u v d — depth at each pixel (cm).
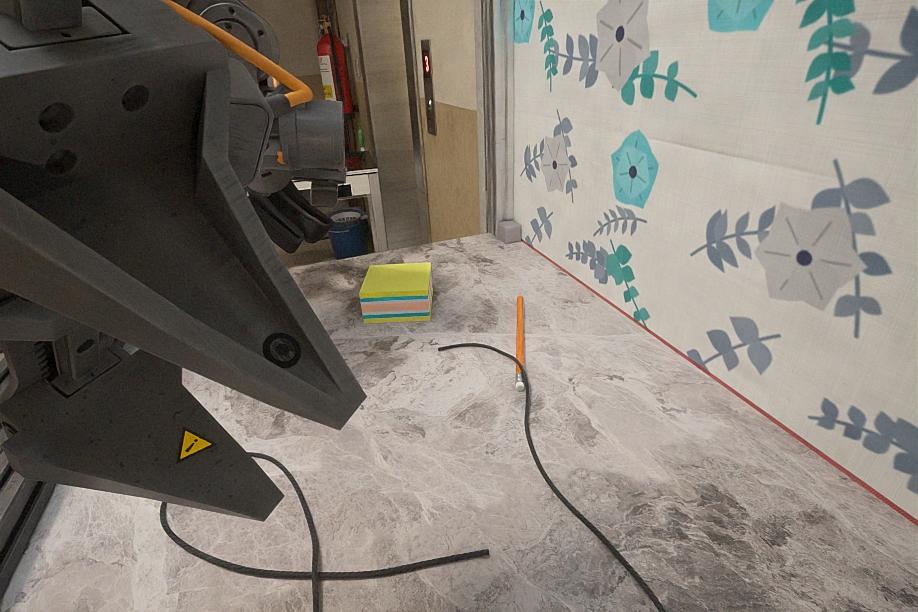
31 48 7.4
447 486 33.9
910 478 28.9
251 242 10.2
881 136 26.7
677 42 38.6
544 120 60.6
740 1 32.9
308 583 28.2
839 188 29.4
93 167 9.4
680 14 37.8
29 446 14.5
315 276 67.2
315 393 10.1
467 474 34.7
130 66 8.6
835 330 31.4
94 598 28.1
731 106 35.2
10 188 8.2
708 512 30.8
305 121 42.7
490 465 35.3
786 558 27.8
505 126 69.0
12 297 12.0
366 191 200.8
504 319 53.8
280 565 29.3
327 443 38.3
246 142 19.1
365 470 35.6
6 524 29.9
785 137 31.9
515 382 43.1
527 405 40.3
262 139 19.4
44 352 16.3
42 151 8.3
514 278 62.9
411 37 147.1
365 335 52.5
